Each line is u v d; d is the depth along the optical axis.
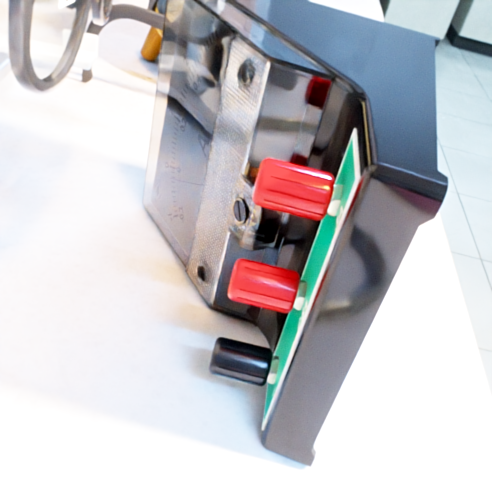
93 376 0.180
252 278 0.149
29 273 0.211
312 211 0.132
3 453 0.154
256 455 0.170
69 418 0.167
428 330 0.234
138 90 0.363
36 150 0.280
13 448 0.156
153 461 0.161
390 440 0.185
